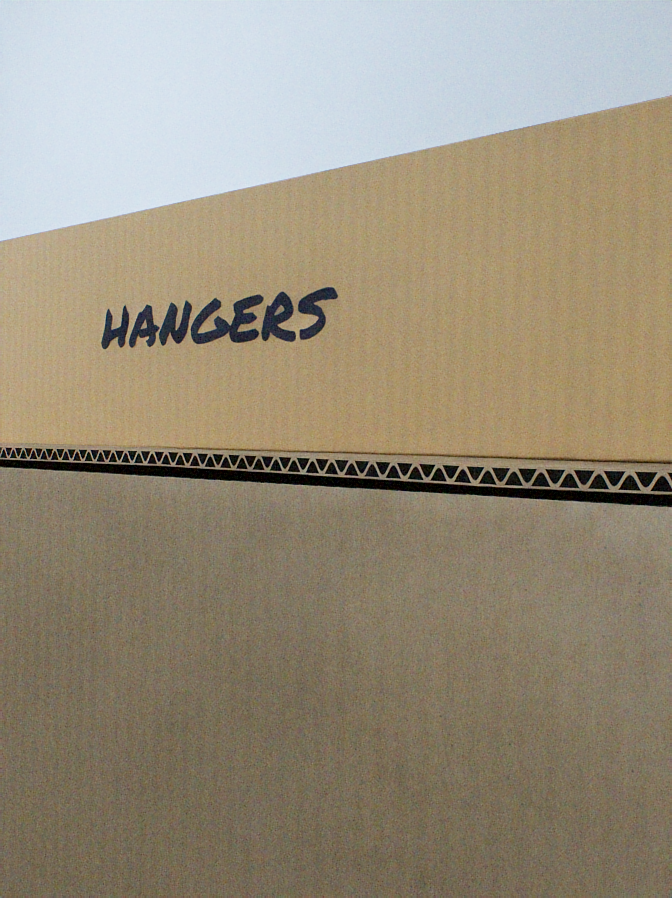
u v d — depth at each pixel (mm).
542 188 249
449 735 197
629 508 171
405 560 204
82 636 282
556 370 246
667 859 166
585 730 176
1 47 1243
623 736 171
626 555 171
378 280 283
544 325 249
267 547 232
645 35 673
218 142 967
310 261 299
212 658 245
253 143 933
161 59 1027
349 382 290
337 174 292
